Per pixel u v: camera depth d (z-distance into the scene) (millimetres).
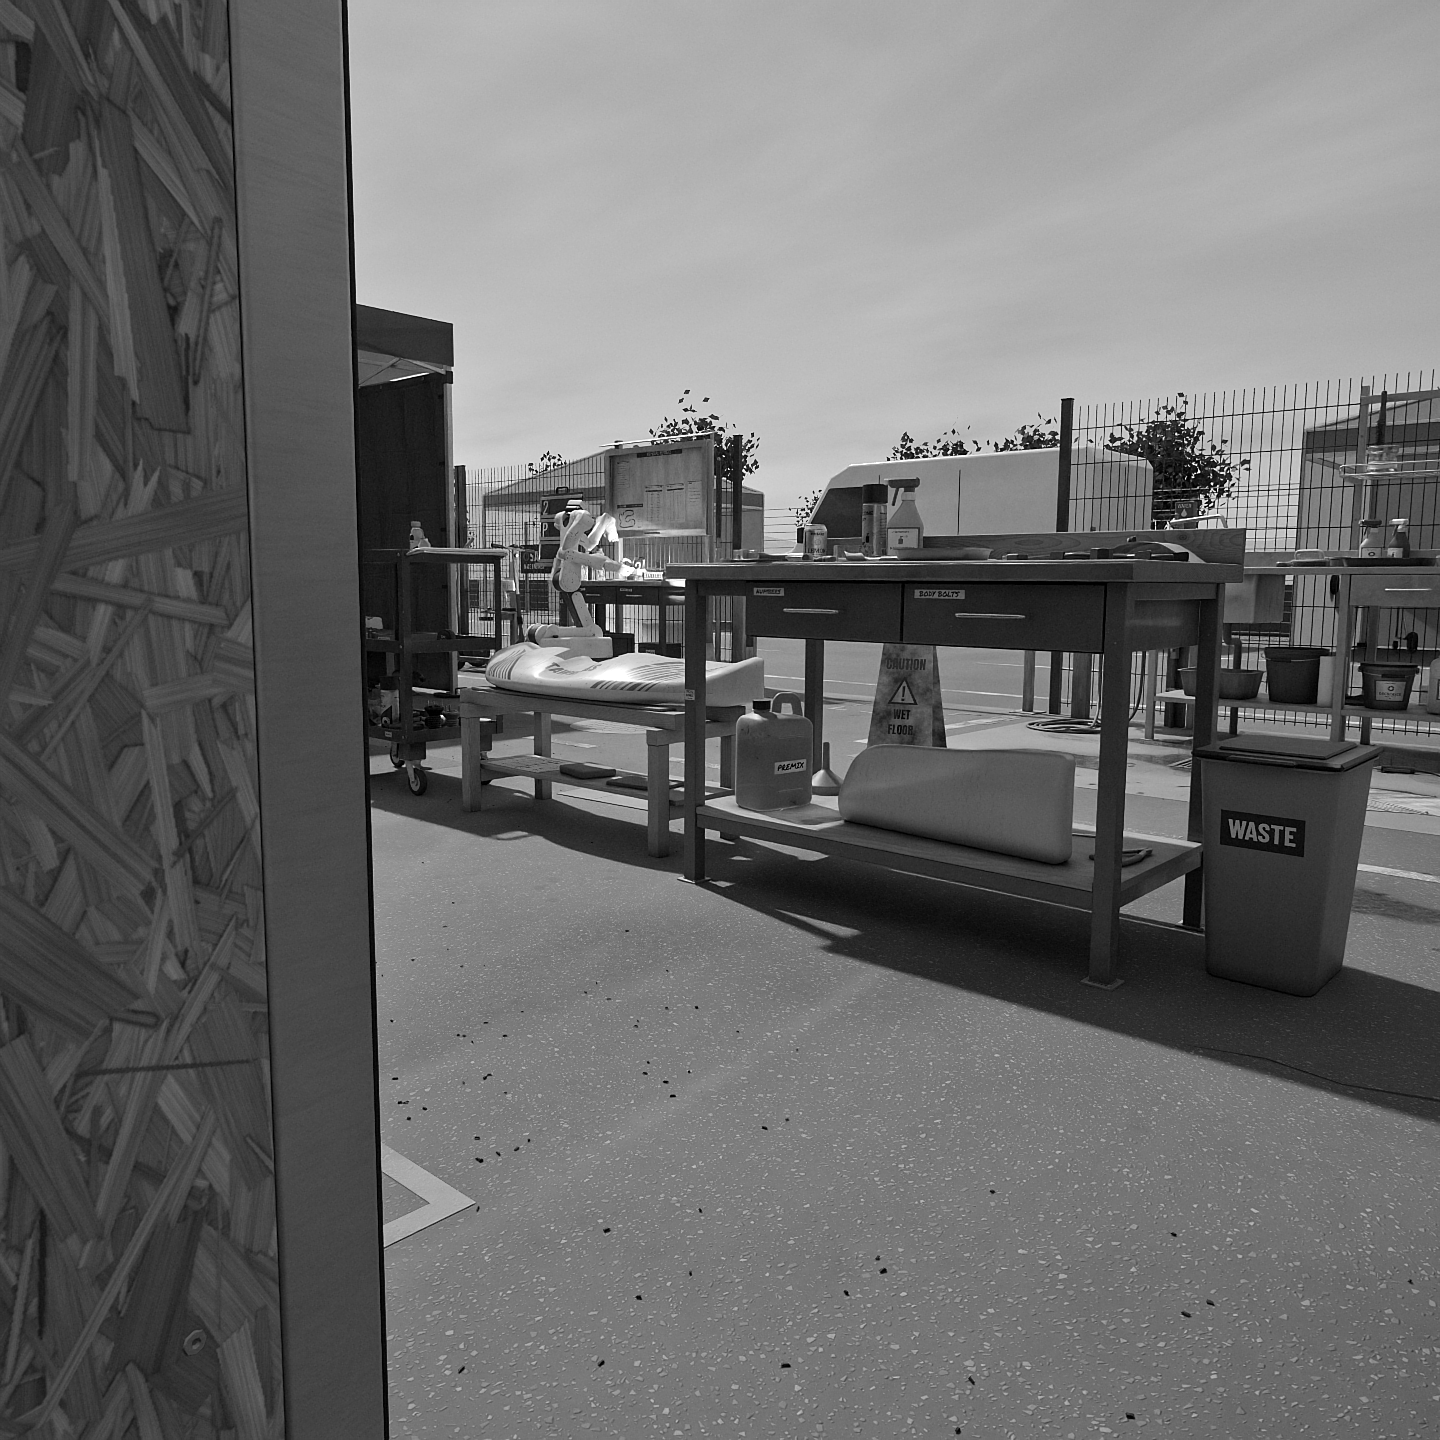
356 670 380
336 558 371
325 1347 390
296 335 353
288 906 366
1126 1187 1438
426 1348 1127
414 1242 1308
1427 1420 1040
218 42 327
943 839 2480
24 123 288
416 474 7578
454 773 4484
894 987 2144
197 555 333
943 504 15186
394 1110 1633
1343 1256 1293
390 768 4589
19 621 296
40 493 297
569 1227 1340
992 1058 1826
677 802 3141
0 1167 302
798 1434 1017
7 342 289
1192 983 2177
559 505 9477
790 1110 1641
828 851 2584
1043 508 14221
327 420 364
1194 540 2496
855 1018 1990
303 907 370
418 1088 1704
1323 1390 1078
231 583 343
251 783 353
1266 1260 1285
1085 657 6393
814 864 3076
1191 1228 1347
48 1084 310
